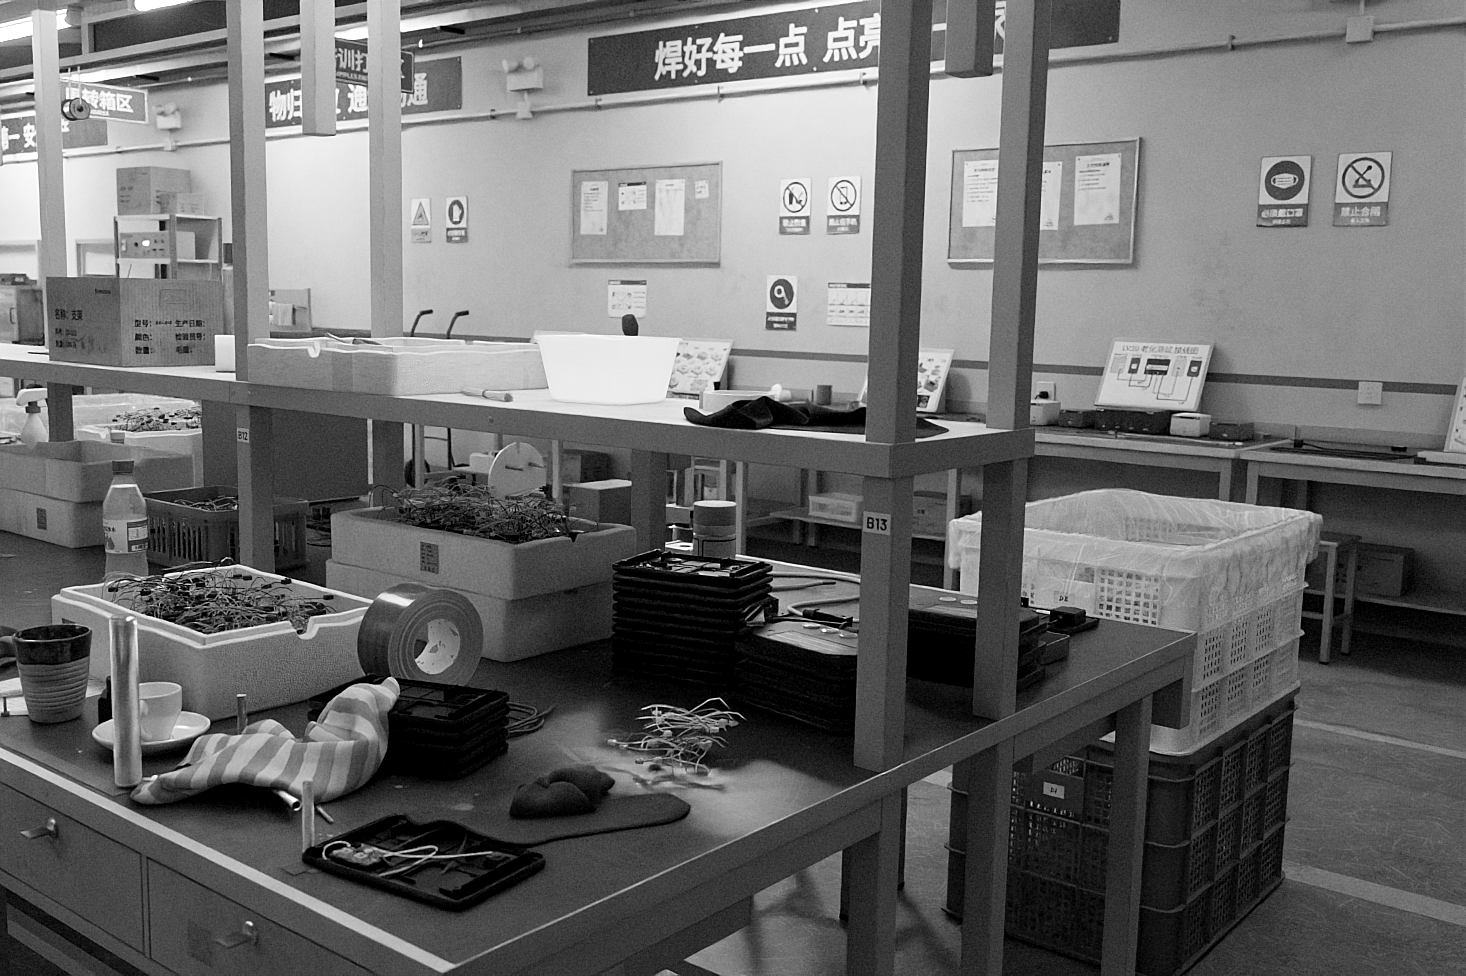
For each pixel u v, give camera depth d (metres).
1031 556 2.676
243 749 1.388
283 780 1.360
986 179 6.437
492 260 8.608
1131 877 2.090
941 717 1.710
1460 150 5.215
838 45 6.887
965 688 1.843
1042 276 6.319
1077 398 6.265
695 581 1.852
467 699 1.521
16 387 11.460
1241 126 5.708
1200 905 2.708
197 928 1.262
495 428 1.827
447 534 1.965
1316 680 4.821
